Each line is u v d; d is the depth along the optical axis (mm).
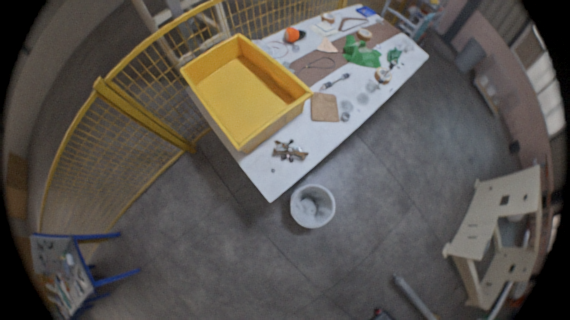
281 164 820
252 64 972
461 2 1259
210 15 2307
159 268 1313
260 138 783
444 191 1515
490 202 1048
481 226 992
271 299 1276
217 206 1513
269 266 1372
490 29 1026
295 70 962
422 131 1711
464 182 1530
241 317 1205
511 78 1158
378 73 913
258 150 838
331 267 1362
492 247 1177
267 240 1437
